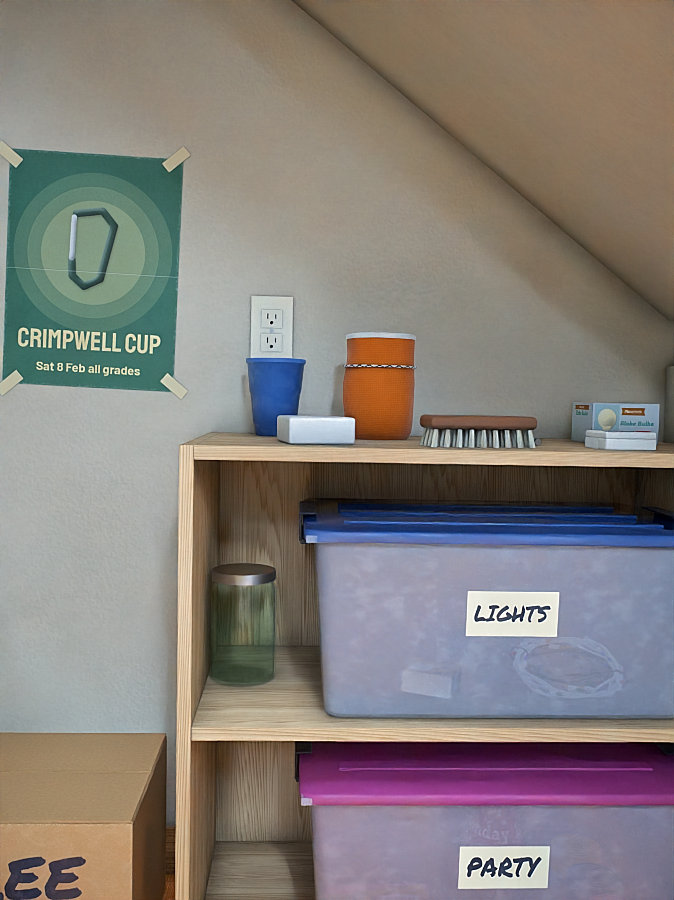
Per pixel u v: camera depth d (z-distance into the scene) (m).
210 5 1.428
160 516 1.476
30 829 1.145
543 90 1.108
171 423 1.467
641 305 1.488
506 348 1.483
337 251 1.461
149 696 1.494
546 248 1.476
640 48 0.893
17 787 1.239
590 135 1.124
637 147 1.067
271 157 1.447
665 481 1.377
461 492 1.489
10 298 1.443
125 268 1.447
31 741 1.402
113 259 1.446
